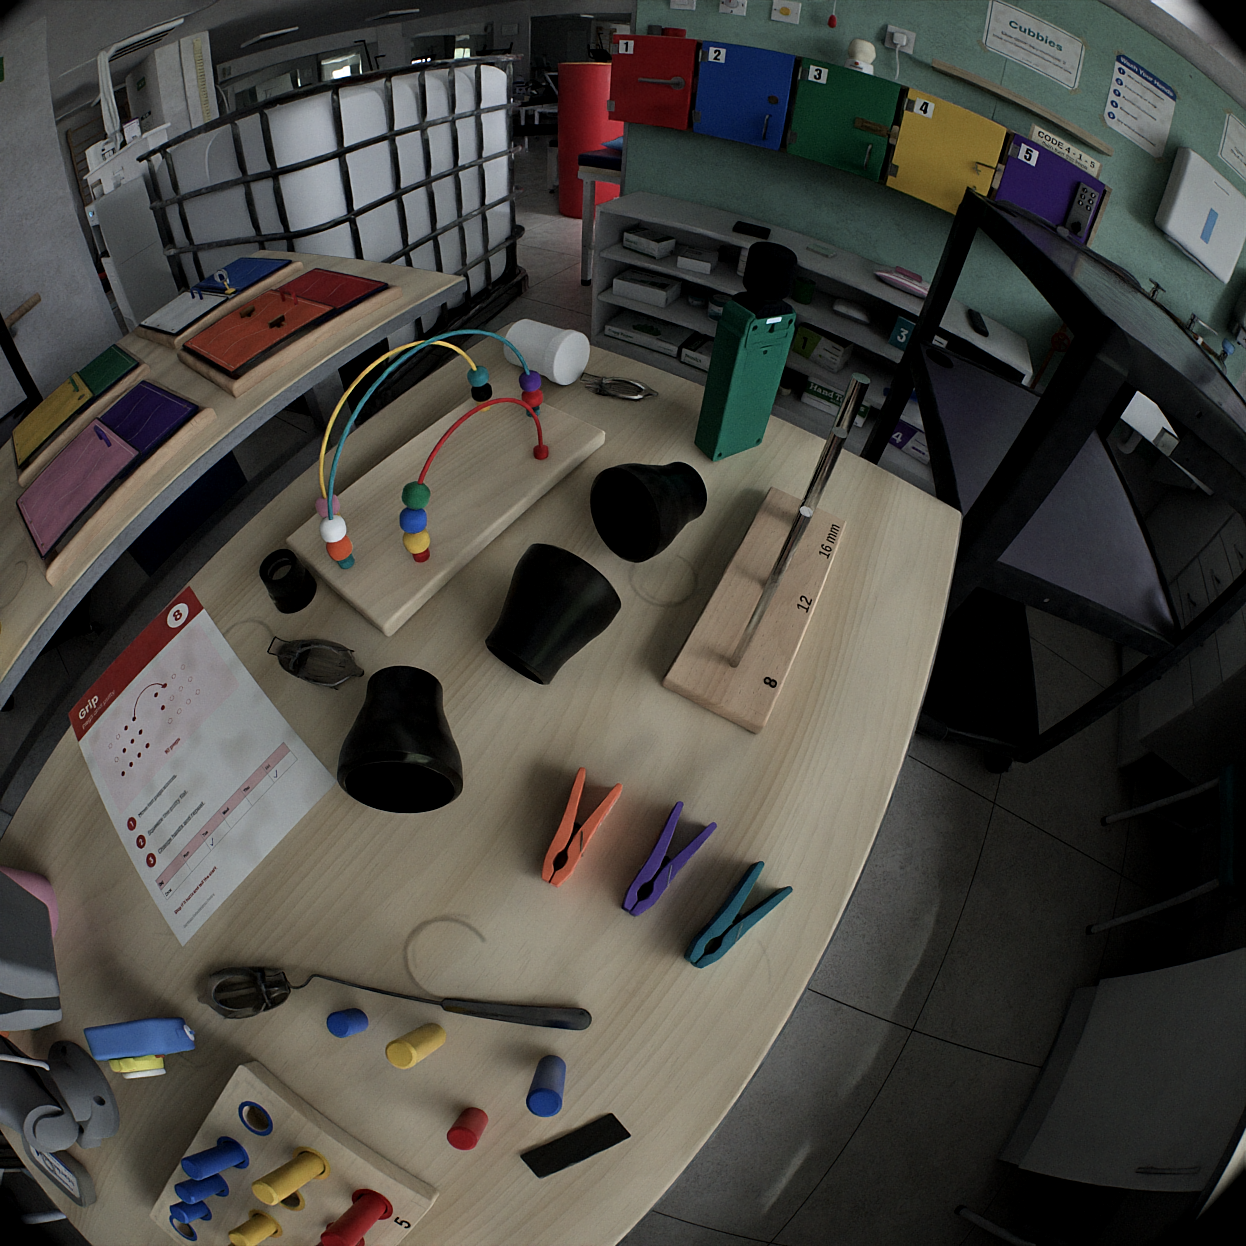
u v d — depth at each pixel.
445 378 0.684
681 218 1.453
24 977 0.104
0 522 0.462
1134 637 0.614
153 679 0.425
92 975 0.255
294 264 0.796
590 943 0.343
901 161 0.991
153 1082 0.215
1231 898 0.617
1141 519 0.750
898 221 1.262
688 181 1.529
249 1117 0.214
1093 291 0.411
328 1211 0.174
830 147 1.071
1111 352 0.347
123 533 0.457
